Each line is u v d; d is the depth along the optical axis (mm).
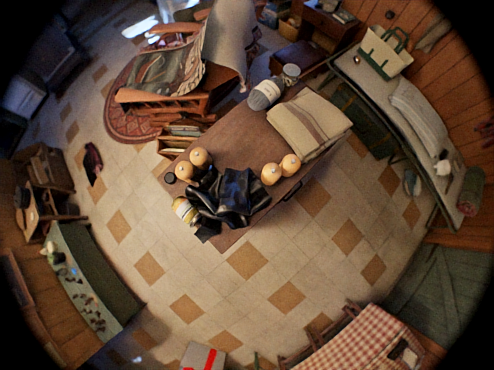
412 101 916
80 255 1015
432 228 1226
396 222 1371
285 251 1359
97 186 1426
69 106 1558
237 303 1308
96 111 1528
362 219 1381
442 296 748
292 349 1239
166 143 1231
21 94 1144
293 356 1046
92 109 1534
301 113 587
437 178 955
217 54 566
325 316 1280
